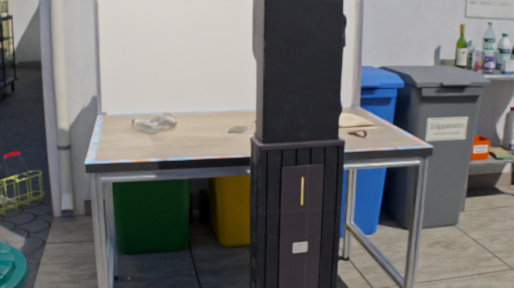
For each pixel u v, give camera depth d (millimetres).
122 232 2975
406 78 3176
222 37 2632
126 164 1898
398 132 2332
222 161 1965
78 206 3515
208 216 3406
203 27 2604
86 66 3334
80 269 2837
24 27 10200
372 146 2118
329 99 1674
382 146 2119
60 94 3242
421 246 3157
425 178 2159
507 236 3268
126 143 2116
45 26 3229
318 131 1688
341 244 3190
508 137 3919
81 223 3410
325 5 1606
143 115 2585
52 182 3445
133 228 2981
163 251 3060
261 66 1622
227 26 2625
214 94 2686
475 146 3653
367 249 2675
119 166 1894
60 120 3276
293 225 1718
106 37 2523
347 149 2075
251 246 1786
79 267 2858
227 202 3054
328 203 1735
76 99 3365
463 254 3048
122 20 2521
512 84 3992
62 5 3158
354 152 2060
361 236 2764
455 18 3775
